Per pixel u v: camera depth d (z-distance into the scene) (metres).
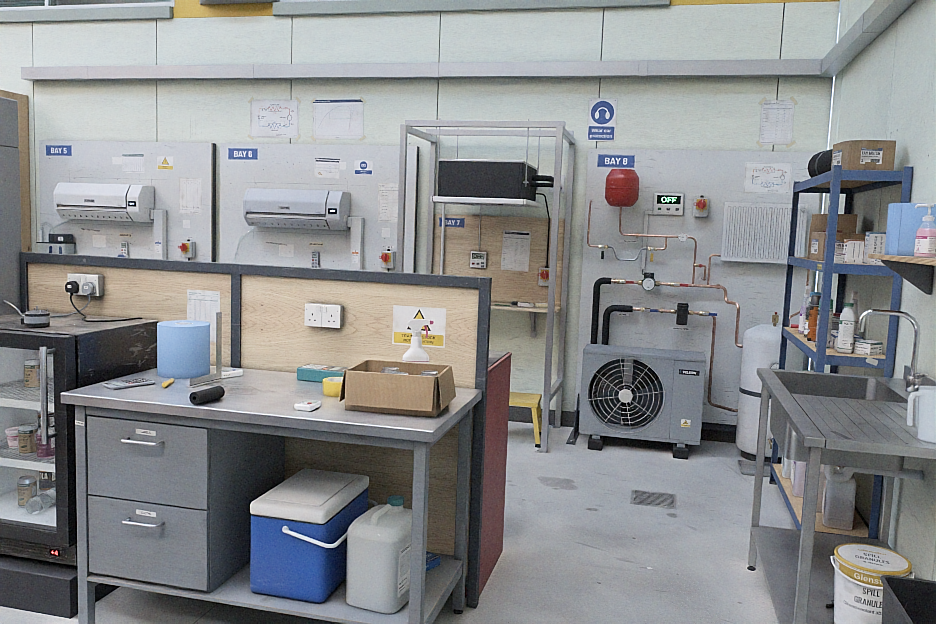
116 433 2.595
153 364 3.189
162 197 6.357
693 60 5.279
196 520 2.554
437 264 5.917
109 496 2.625
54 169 6.572
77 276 3.233
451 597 3.081
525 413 5.892
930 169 3.159
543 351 5.811
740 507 4.237
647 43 5.433
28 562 2.908
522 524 3.870
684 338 5.492
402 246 5.217
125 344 3.014
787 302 4.575
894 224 2.919
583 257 5.604
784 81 5.251
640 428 5.239
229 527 2.681
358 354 3.023
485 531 3.129
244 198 5.966
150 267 3.190
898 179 3.390
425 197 5.914
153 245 6.419
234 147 6.165
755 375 5.036
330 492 2.672
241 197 6.191
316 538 2.516
